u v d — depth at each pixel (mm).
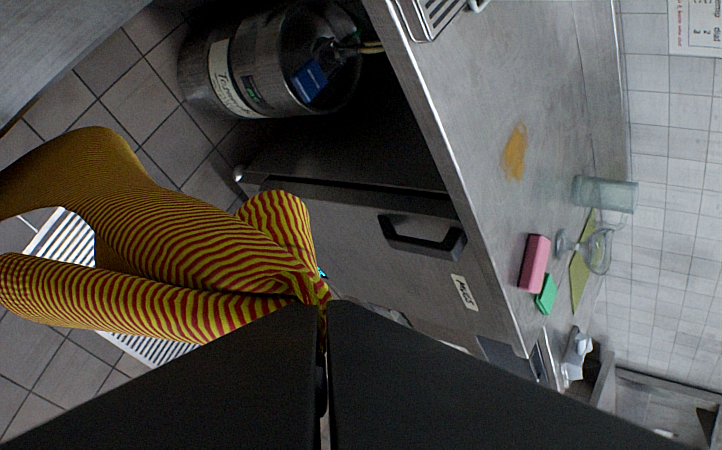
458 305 1029
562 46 867
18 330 813
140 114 961
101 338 981
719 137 962
